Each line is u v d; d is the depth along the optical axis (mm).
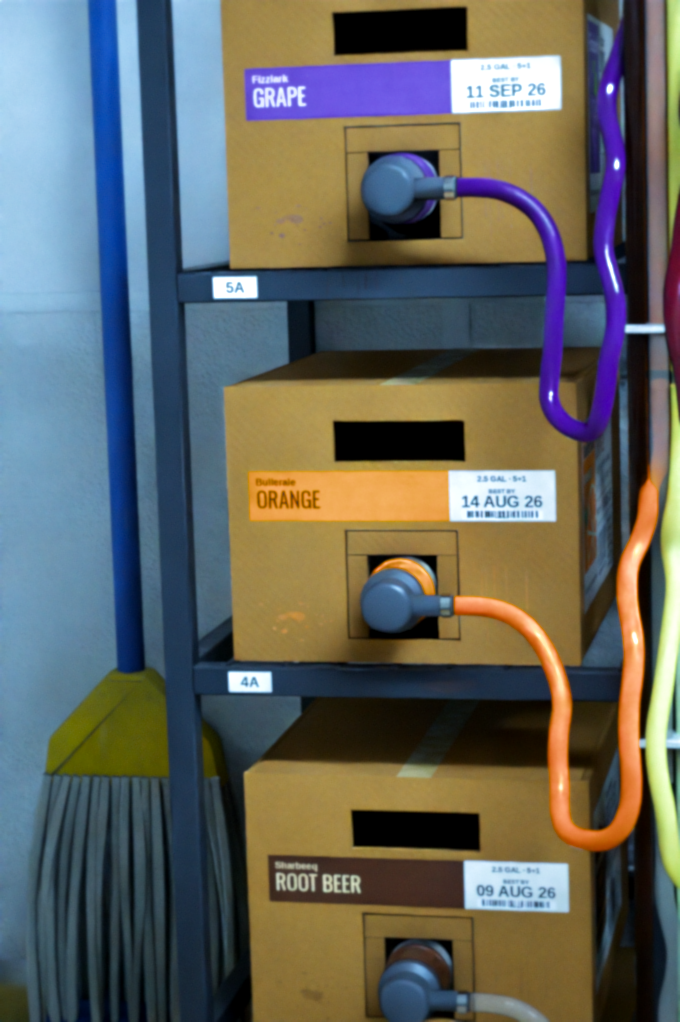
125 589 1981
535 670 1539
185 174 1989
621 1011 1828
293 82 1522
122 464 1966
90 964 2001
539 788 1559
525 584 1540
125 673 1991
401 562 1542
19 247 2029
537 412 1521
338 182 1526
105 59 1919
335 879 1599
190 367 2012
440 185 1455
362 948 1603
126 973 2002
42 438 2050
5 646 2087
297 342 1953
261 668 1576
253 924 1617
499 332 1951
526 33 1487
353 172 1524
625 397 1937
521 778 1565
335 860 1597
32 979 2020
